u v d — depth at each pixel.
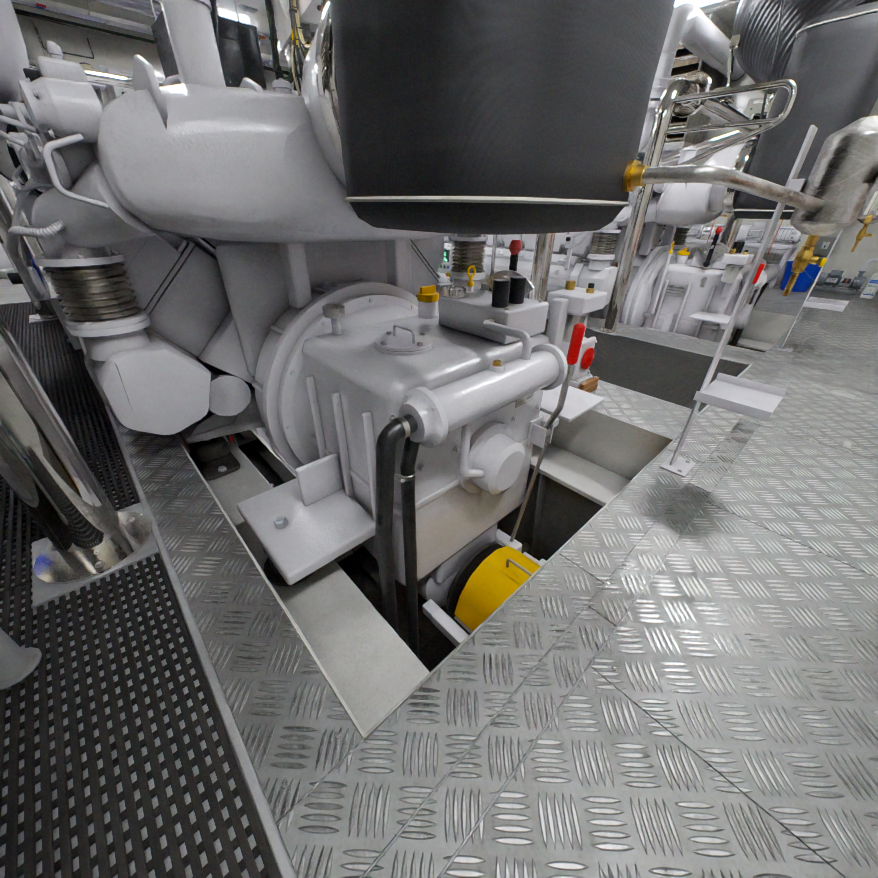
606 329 2.432
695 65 3.739
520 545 1.428
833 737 0.567
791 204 0.688
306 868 0.447
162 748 0.544
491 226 0.521
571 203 0.546
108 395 0.956
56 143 0.628
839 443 1.291
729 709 0.597
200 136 0.686
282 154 0.752
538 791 0.509
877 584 0.802
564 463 1.556
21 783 0.518
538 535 1.786
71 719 0.573
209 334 1.227
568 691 0.615
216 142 0.699
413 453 0.788
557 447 1.660
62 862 0.449
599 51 0.470
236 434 2.841
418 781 0.516
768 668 0.651
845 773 0.531
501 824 0.481
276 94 0.754
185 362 1.043
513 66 0.425
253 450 2.663
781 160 2.026
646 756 0.543
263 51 4.156
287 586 1.036
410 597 1.046
